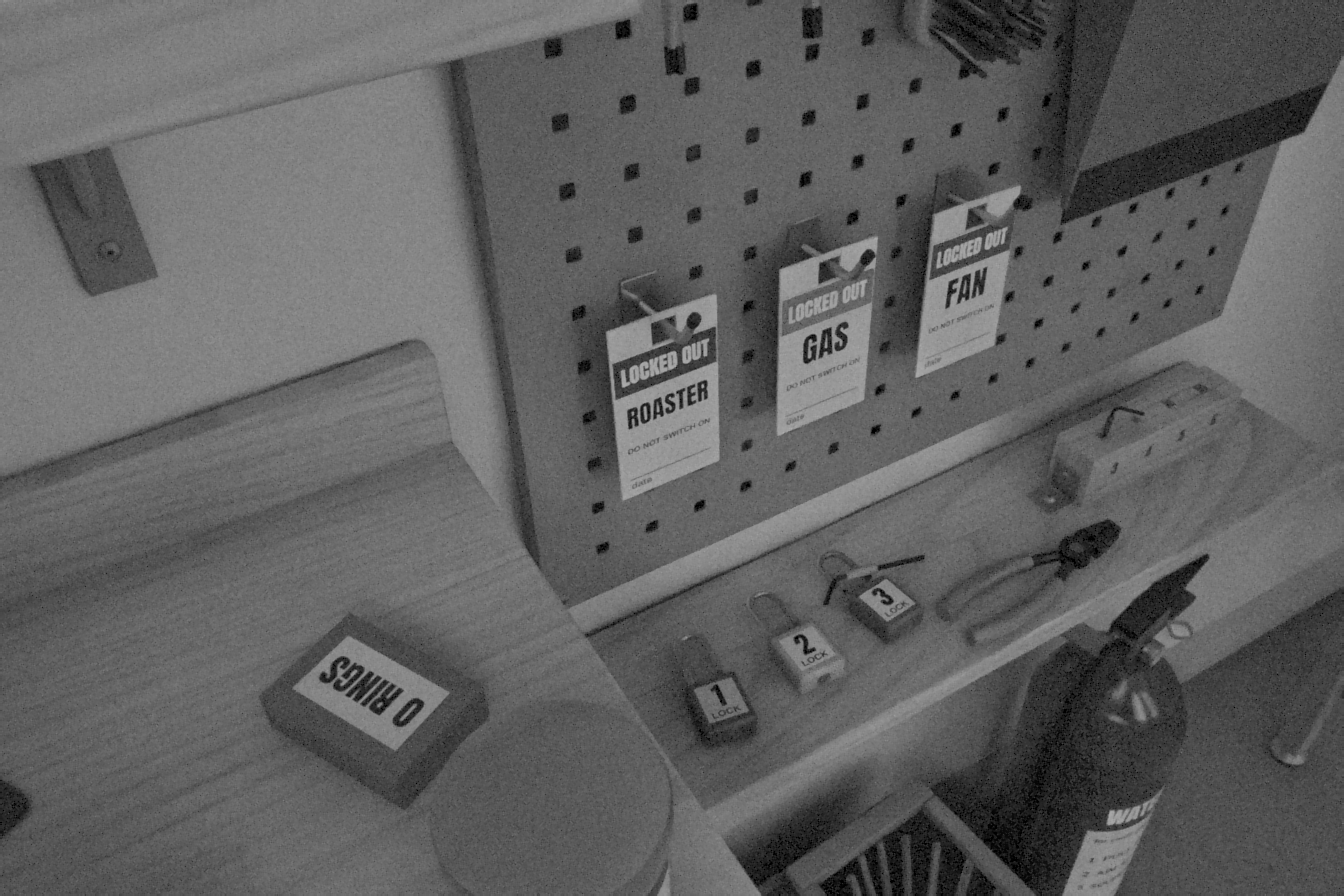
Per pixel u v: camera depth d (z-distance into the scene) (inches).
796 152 26.18
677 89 23.59
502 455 28.07
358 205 22.42
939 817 45.25
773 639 32.42
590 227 24.45
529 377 25.95
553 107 22.37
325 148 21.43
